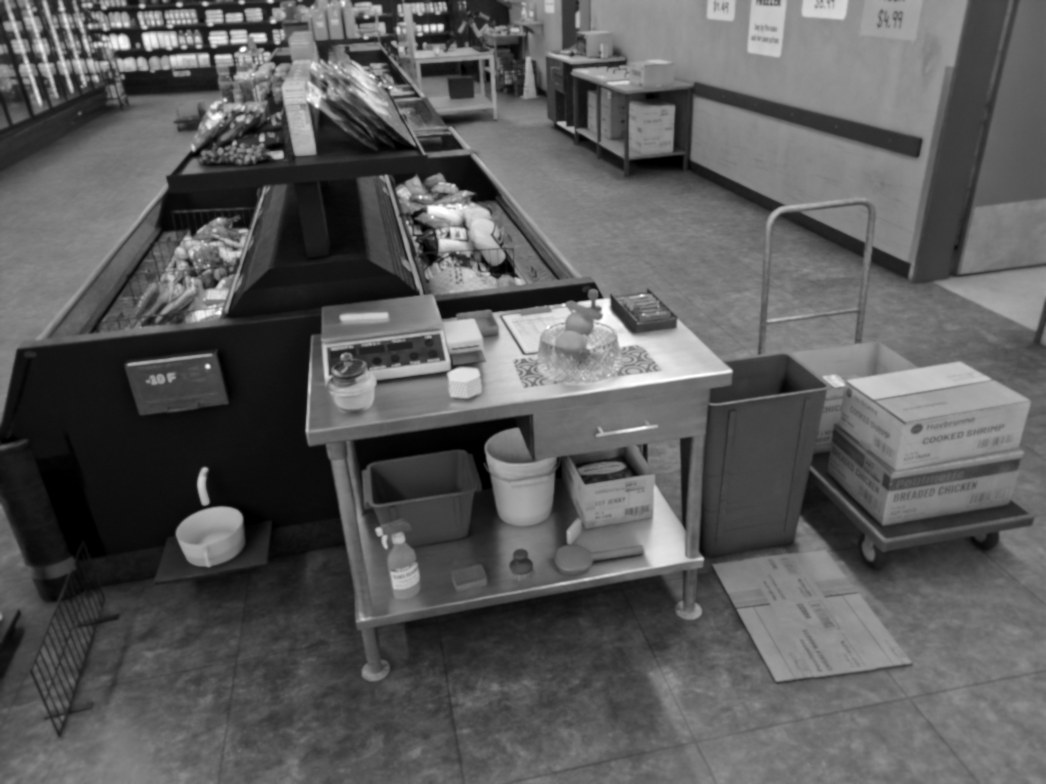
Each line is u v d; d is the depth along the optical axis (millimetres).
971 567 2678
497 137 10334
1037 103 4636
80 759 2181
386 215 3327
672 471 3263
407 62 13917
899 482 2498
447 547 2541
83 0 13491
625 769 2061
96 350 2437
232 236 3800
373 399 2030
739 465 2596
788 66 6089
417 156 2421
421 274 2913
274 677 2393
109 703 2344
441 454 2664
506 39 14563
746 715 2191
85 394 2489
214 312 3030
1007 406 2473
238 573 2827
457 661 2410
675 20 7982
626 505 2579
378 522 2678
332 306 2391
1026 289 4813
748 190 6946
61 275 5971
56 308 5342
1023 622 2454
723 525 2711
